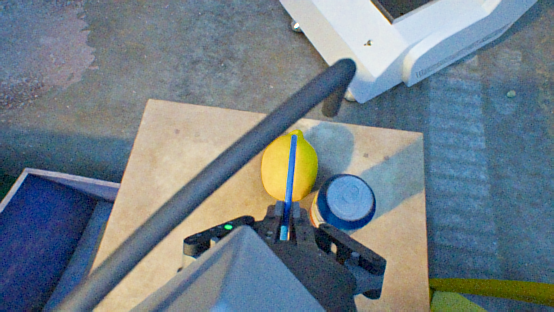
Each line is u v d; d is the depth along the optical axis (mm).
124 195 450
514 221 1094
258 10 1371
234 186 460
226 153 59
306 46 1316
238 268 65
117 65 1247
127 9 1341
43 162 1102
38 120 1154
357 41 975
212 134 488
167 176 462
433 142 1185
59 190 884
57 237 920
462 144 1187
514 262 1049
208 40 1306
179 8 1356
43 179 826
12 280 832
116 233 432
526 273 1039
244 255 70
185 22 1333
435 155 1167
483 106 1247
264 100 1220
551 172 1161
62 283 972
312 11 1084
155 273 416
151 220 56
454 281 778
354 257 206
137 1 1358
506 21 1077
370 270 202
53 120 1156
